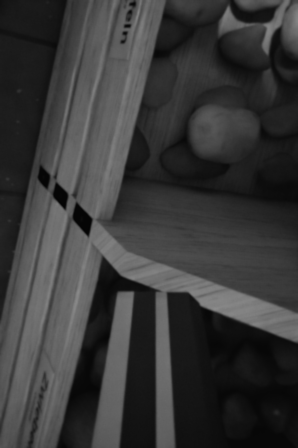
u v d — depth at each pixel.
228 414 0.717
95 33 0.445
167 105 0.600
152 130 0.601
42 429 0.430
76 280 0.406
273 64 0.643
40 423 0.433
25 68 0.627
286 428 0.815
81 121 0.447
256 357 0.716
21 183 0.665
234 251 0.392
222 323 0.660
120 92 0.377
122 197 0.484
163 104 0.549
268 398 0.765
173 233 0.401
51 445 0.431
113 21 0.419
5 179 0.656
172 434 0.056
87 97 0.441
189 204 0.527
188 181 0.641
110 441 0.055
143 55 0.367
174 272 0.321
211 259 0.358
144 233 0.382
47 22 0.622
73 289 0.409
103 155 0.390
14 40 0.613
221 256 0.371
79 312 0.406
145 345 0.074
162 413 0.059
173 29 0.522
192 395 0.062
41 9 0.616
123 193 0.503
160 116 0.600
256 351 0.722
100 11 0.441
